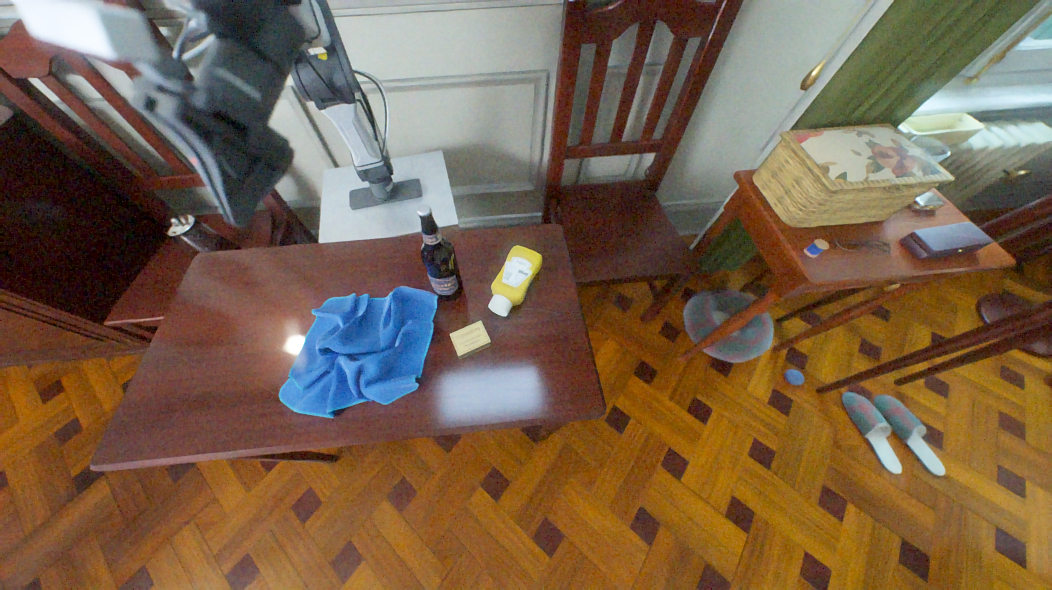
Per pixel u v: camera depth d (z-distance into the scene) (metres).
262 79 0.291
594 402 0.550
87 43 0.201
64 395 1.293
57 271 0.940
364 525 1.061
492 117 1.064
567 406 0.548
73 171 0.996
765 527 1.045
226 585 0.989
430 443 1.185
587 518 1.063
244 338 0.620
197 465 1.158
